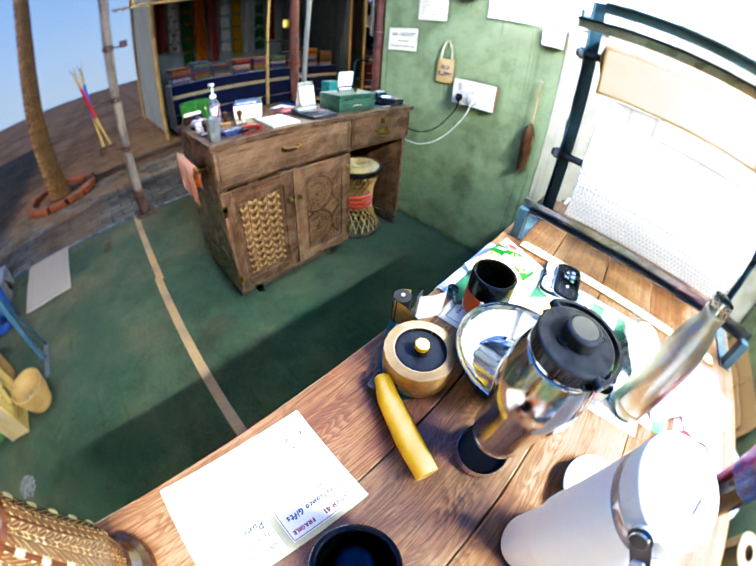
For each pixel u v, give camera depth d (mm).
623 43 494
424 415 405
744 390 635
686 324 283
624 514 113
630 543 97
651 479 114
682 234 501
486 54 1442
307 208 1616
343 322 1558
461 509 300
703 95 388
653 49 413
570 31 1073
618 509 120
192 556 223
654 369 318
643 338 459
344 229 1909
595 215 682
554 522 178
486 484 324
